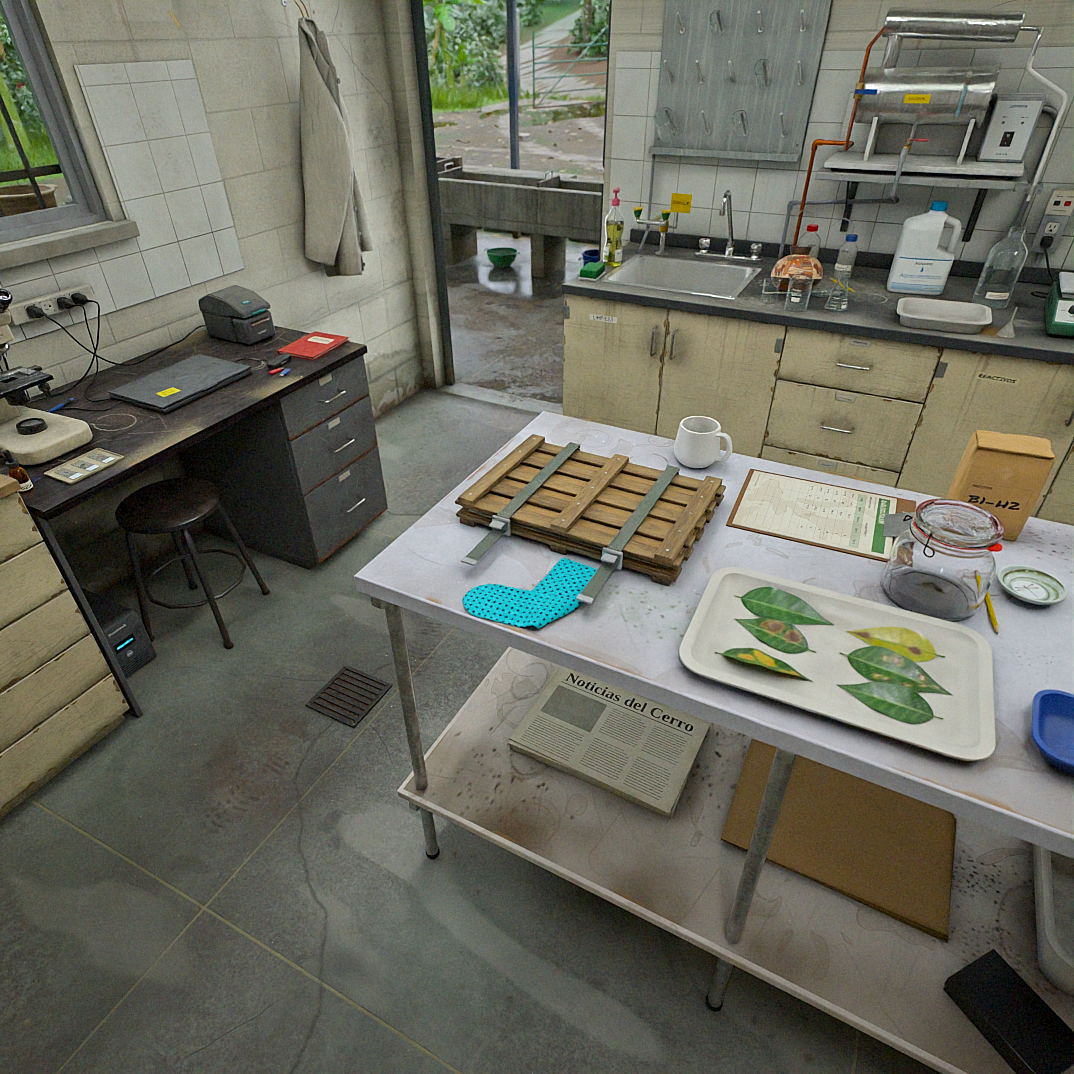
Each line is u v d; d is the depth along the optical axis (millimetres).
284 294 3004
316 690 2241
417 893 1723
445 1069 1444
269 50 2659
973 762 938
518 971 1583
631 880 1453
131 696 2118
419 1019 1513
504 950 1618
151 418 2096
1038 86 2272
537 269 5692
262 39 2624
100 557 2587
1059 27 2194
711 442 1494
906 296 2435
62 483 1808
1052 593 1188
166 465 2722
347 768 2008
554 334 4717
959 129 2379
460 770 1666
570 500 1380
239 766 2020
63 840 1853
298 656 2361
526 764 1677
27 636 1768
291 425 2361
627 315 2572
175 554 2819
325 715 2161
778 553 1299
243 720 2151
